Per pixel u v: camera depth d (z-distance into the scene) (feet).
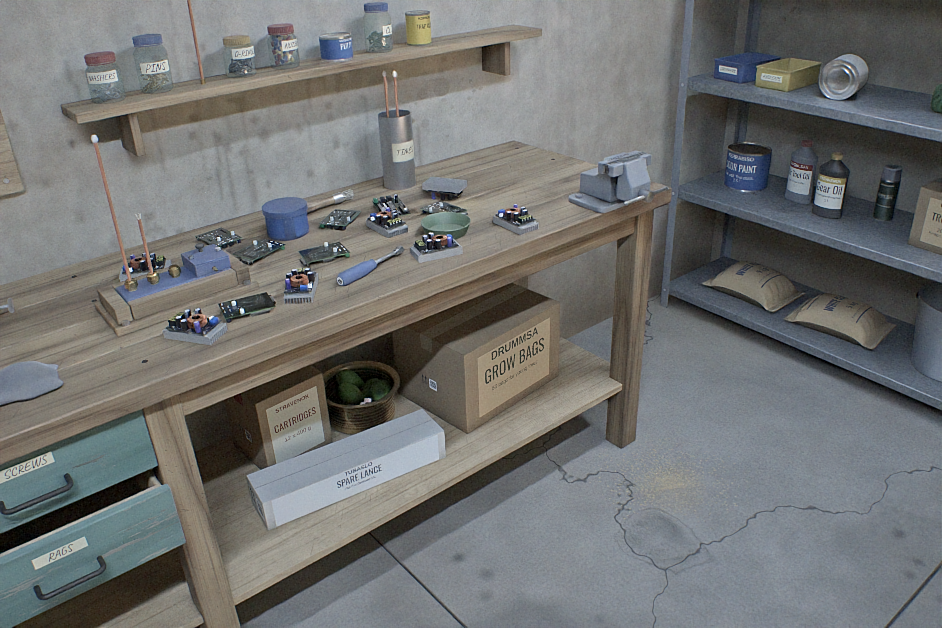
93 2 5.404
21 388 4.316
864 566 6.655
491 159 7.815
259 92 6.431
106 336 4.921
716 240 11.598
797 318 9.625
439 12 7.259
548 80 8.419
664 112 9.883
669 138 10.135
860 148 9.441
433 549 7.048
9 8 5.091
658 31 9.271
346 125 7.063
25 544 4.372
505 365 7.301
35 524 4.997
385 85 6.810
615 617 6.312
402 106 7.370
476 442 7.116
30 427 4.082
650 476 7.810
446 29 7.374
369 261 5.584
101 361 4.654
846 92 8.303
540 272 9.442
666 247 10.499
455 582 6.700
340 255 5.866
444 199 6.839
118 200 6.013
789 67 9.349
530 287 9.424
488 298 7.736
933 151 8.778
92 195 5.875
